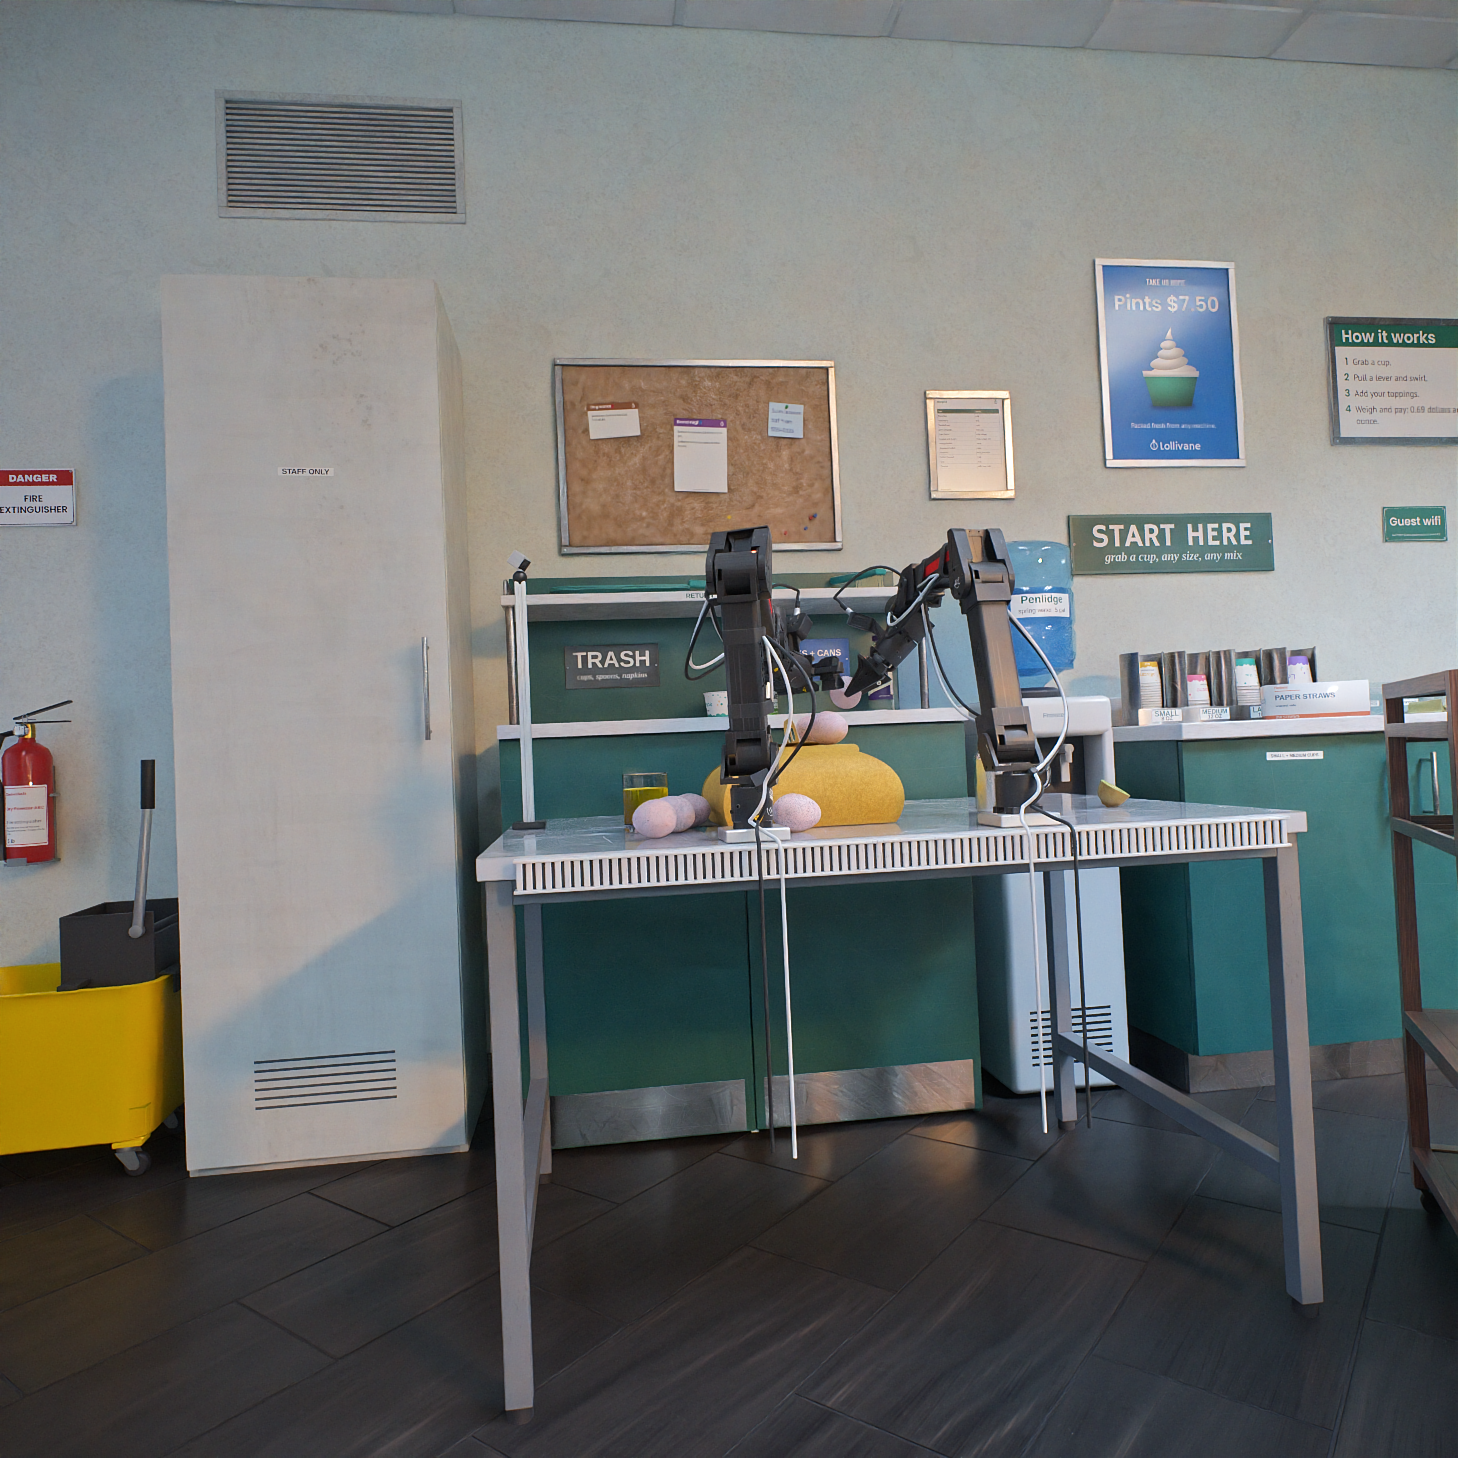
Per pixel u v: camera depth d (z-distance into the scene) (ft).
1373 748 8.268
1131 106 10.232
